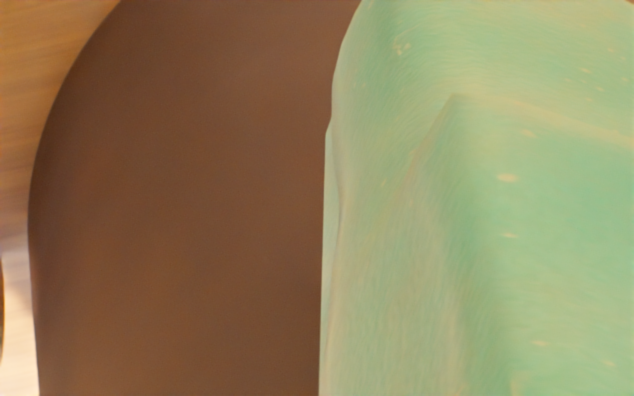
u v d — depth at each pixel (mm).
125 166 118
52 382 115
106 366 100
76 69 150
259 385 80
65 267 121
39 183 148
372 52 62
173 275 98
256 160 101
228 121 109
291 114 103
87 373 103
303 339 80
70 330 112
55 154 143
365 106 59
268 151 101
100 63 142
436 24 59
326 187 67
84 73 146
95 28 157
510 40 59
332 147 64
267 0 124
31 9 154
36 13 155
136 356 95
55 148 144
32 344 171
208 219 99
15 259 166
